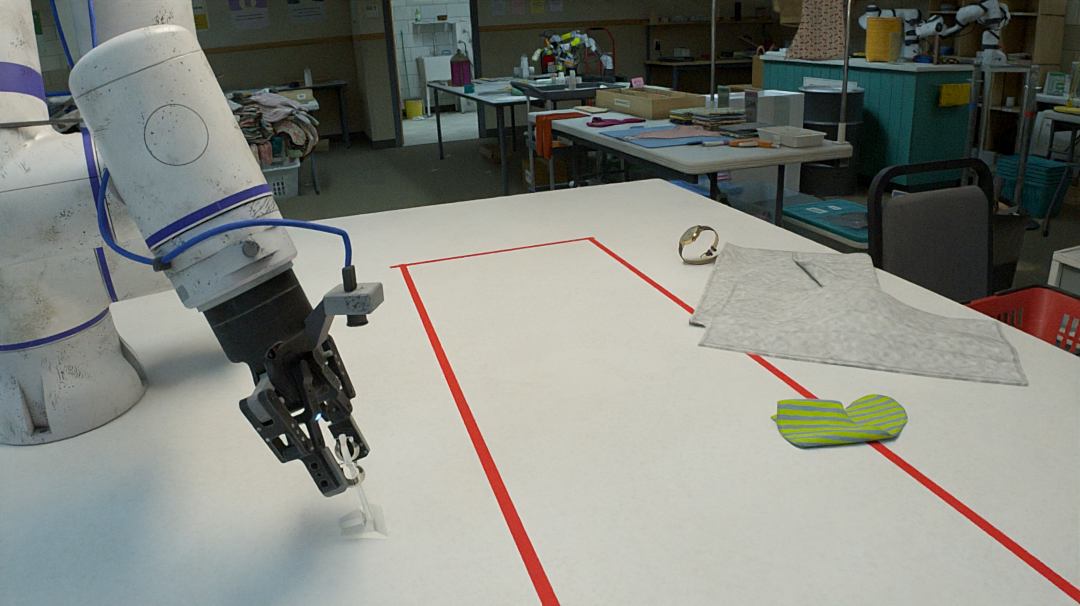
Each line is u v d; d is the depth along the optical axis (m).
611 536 0.570
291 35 8.109
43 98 0.565
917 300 0.992
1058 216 4.293
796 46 2.708
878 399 0.738
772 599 0.492
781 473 0.634
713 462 0.658
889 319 0.856
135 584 0.528
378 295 0.534
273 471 0.676
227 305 0.501
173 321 1.060
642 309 1.016
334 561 0.554
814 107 4.837
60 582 0.527
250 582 0.532
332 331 0.996
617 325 0.968
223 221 0.484
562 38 6.134
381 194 5.702
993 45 4.752
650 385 0.805
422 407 0.784
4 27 0.528
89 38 0.695
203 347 0.963
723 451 0.674
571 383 0.820
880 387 0.767
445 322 1.007
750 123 3.036
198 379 0.870
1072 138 3.618
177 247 0.474
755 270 1.133
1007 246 2.630
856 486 0.607
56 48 9.069
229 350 0.516
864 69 4.985
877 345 0.828
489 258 1.271
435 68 10.349
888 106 4.835
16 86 0.531
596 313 1.011
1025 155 3.992
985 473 0.605
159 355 0.944
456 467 0.673
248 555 0.562
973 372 0.774
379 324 1.012
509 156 6.665
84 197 0.541
